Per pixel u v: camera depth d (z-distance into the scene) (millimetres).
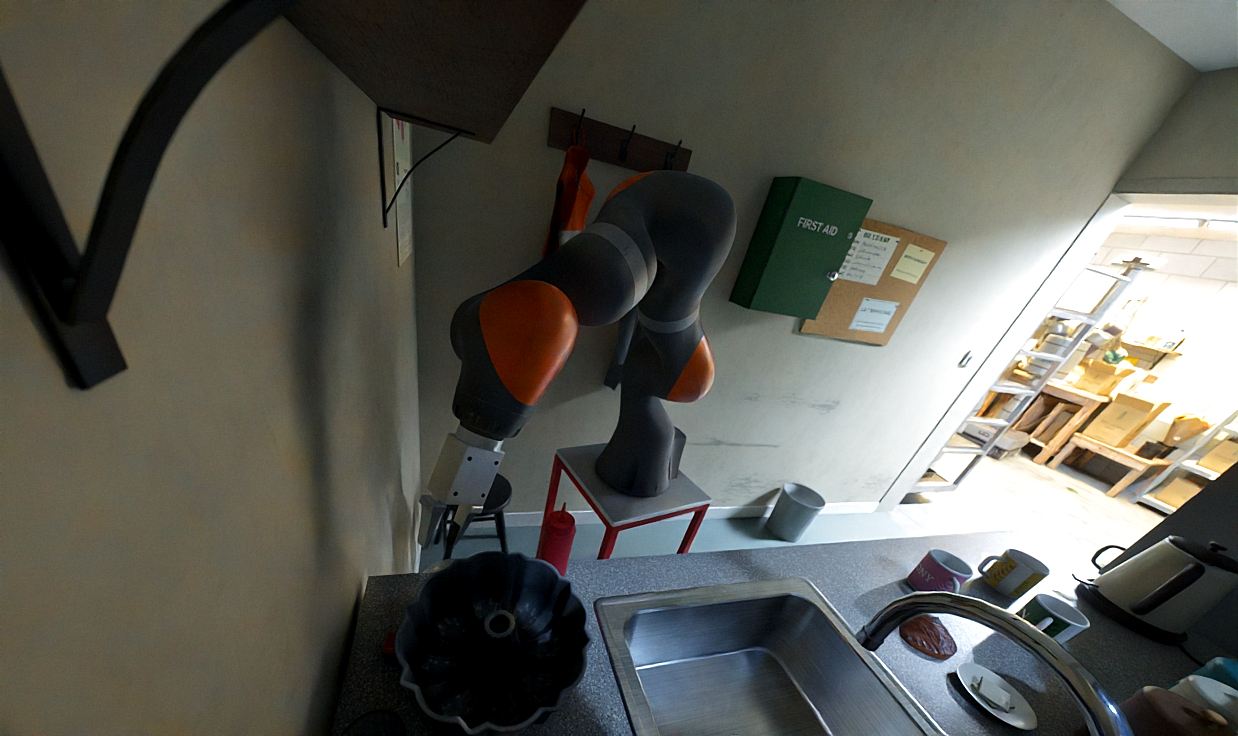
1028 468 4510
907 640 775
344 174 505
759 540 2403
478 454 510
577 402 1789
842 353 2041
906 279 1876
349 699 510
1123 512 3937
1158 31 1532
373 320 704
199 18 223
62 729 156
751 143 1397
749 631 856
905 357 2176
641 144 1297
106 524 173
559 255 545
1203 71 1691
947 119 1529
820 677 789
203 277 233
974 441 3049
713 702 769
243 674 292
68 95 151
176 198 209
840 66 1339
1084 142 1738
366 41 330
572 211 1238
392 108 657
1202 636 1040
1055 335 4148
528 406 505
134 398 186
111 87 169
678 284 721
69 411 155
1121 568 983
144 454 193
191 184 220
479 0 214
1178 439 4062
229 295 260
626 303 569
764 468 2378
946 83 1456
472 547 1915
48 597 149
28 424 140
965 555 1083
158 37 194
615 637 658
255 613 308
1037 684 750
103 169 166
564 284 553
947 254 1874
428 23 261
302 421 391
